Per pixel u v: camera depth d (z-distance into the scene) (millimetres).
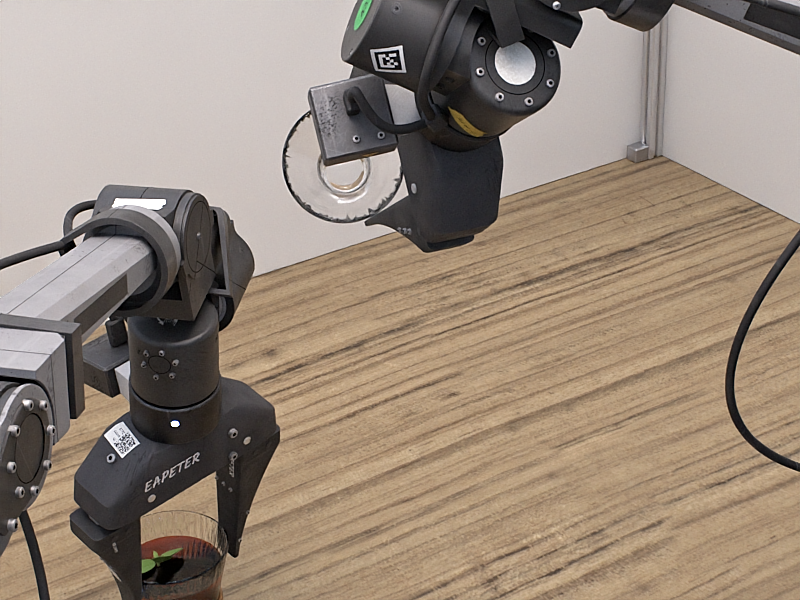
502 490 1459
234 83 1703
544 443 1519
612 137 2013
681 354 1643
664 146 2033
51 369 807
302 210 1809
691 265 1799
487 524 1418
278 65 1722
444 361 1647
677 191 1955
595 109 1981
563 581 1350
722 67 1906
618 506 1434
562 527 1411
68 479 1495
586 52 1939
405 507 1442
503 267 1809
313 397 1598
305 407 1584
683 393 1583
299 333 1703
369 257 1839
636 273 1788
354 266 1822
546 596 1334
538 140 1952
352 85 956
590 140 1996
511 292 1761
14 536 1425
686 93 1971
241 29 1683
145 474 1099
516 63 912
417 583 1354
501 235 1874
